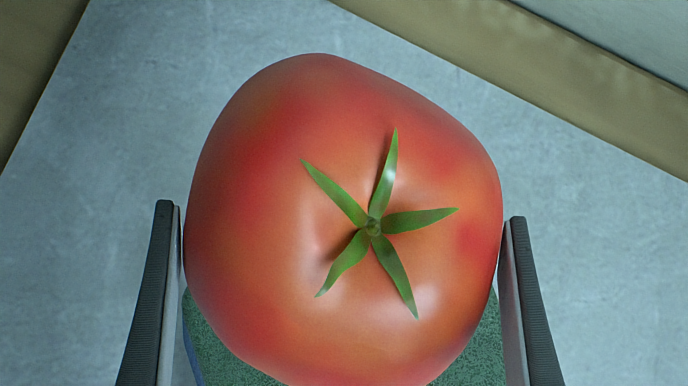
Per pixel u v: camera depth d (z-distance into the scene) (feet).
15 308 1.571
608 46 1.834
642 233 1.740
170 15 1.713
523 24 1.815
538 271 1.699
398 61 1.750
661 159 1.792
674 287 1.726
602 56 1.822
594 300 1.701
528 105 1.765
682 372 1.694
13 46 1.679
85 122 1.652
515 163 1.737
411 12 1.791
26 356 1.557
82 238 1.609
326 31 1.745
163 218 0.947
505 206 1.717
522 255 0.971
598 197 1.744
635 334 1.697
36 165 1.625
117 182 1.637
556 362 0.911
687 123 1.815
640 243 1.735
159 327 0.887
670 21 1.747
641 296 1.714
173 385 1.577
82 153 1.640
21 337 1.562
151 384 0.855
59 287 1.587
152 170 1.649
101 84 1.670
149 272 0.913
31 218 1.605
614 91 1.809
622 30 1.797
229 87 1.698
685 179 1.790
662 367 1.691
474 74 1.780
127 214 1.627
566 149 1.756
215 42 1.713
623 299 1.708
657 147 1.796
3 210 1.602
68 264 1.597
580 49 1.819
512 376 0.942
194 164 1.661
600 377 1.673
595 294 1.704
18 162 1.622
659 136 1.802
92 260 1.603
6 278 1.579
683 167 1.794
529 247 0.978
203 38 1.712
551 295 1.693
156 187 1.644
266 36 1.728
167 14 1.713
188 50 1.703
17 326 1.565
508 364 0.960
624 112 1.803
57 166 1.629
